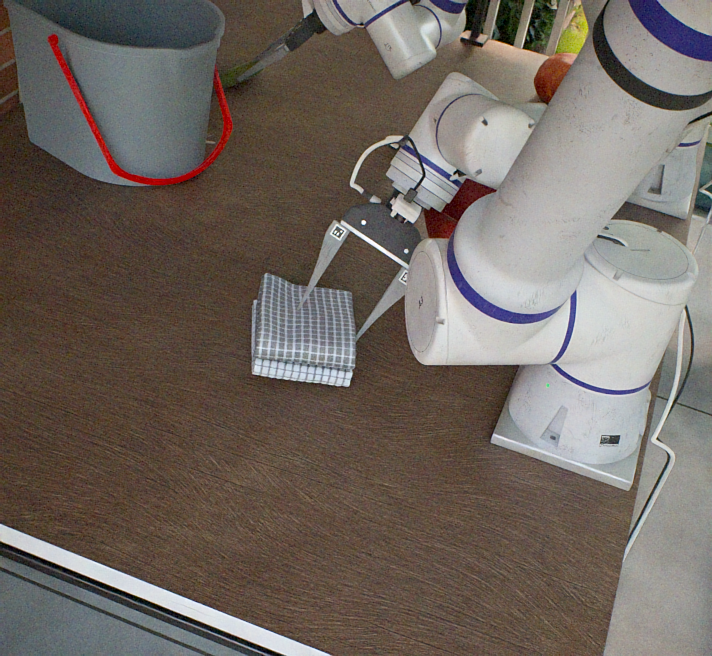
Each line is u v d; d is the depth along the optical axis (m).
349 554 1.224
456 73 1.328
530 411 1.384
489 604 1.199
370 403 1.430
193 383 1.406
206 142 1.885
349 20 1.949
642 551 2.566
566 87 0.889
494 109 1.190
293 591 1.171
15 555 1.230
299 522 1.249
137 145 1.697
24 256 1.564
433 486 1.328
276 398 1.409
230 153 1.889
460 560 1.242
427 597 1.193
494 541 1.273
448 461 1.367
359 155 1.956
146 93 1.629
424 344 1.239
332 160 1.926
